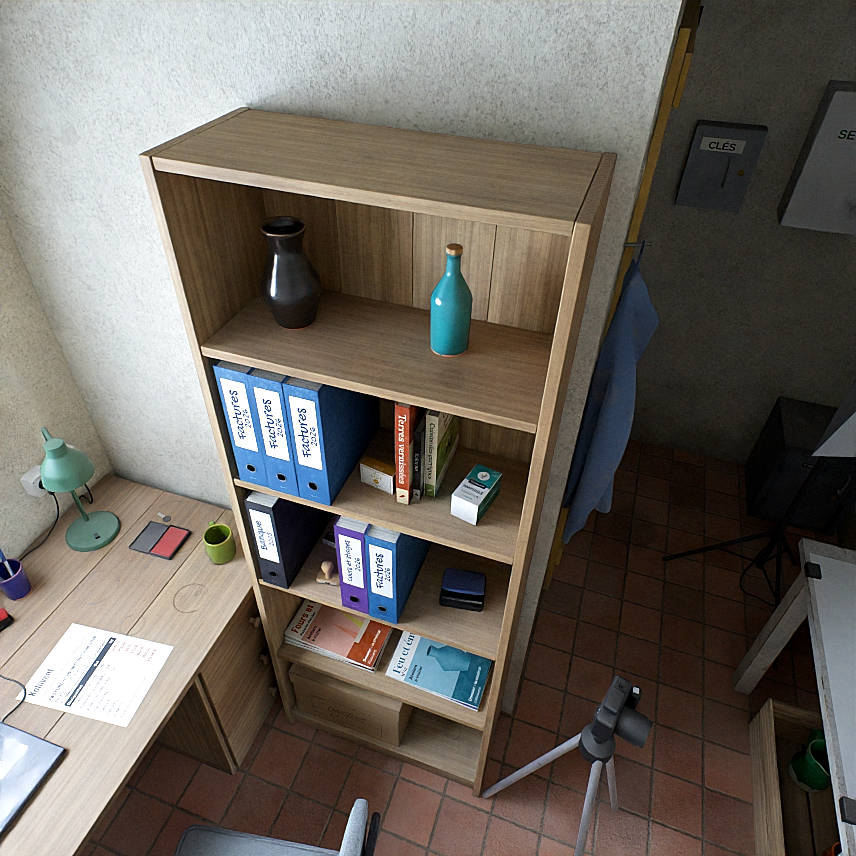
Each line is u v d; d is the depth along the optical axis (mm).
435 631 1581
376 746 2115
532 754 2187
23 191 1527
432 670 1889
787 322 2781
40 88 1334
